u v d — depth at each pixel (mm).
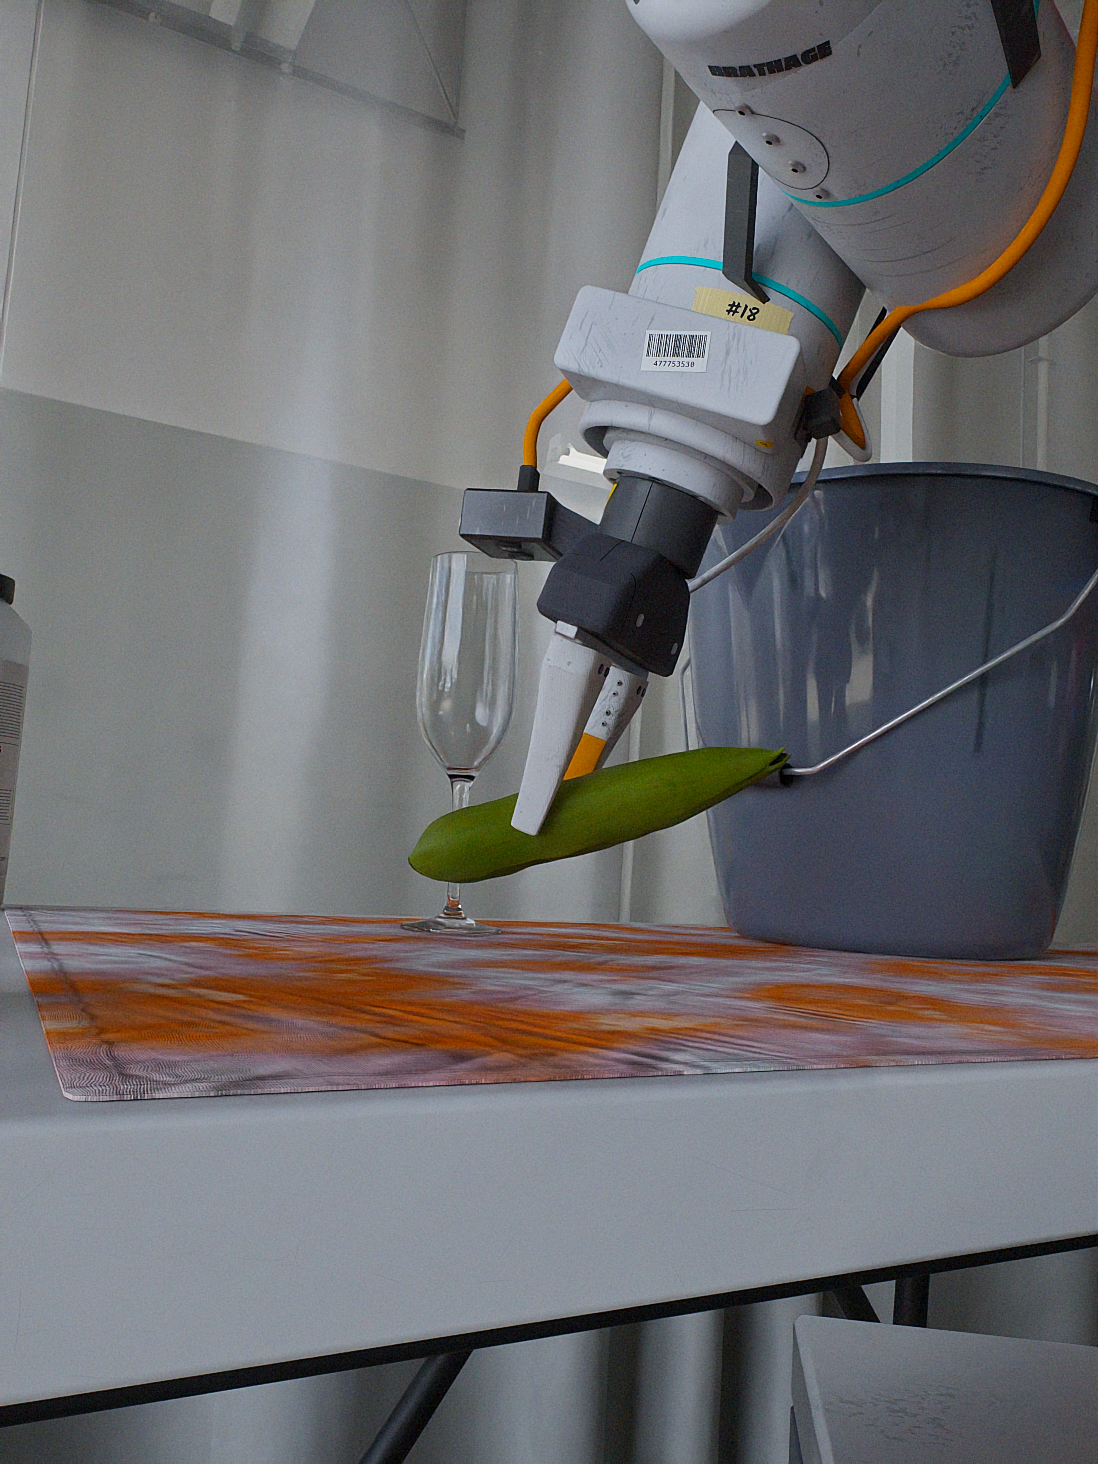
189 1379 241
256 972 386
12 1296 176
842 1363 198
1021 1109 283
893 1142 263
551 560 531
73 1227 180
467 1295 211
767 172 386
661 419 453
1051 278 413
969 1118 275
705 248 454
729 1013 351
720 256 452
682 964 514
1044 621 632
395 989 362
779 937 679
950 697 623
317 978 379
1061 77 364
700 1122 238
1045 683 634
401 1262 206
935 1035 328
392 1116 207
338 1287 200
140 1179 186
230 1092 203
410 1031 280
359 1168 203
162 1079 208
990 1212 276
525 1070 238
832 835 644
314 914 736
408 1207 207
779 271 450
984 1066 284
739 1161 242
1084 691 654
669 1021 325
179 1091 199
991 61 339
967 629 622
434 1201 209
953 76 336
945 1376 196
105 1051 232
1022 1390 192
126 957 409
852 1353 203
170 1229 187
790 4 306
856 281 472
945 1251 268
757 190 421
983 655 623
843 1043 302
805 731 650
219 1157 192
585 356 448
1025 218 387
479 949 530
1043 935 667
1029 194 380
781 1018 346
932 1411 183
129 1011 286
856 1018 356
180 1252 188
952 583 622
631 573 446
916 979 507
